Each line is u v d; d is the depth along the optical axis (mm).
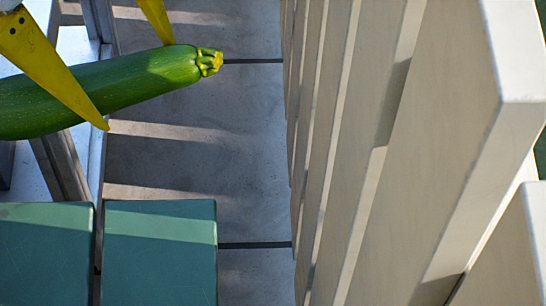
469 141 316
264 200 1458
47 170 1082
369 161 569
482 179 324
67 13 1641
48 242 944
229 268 1398
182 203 973
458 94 330
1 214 958
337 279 750
